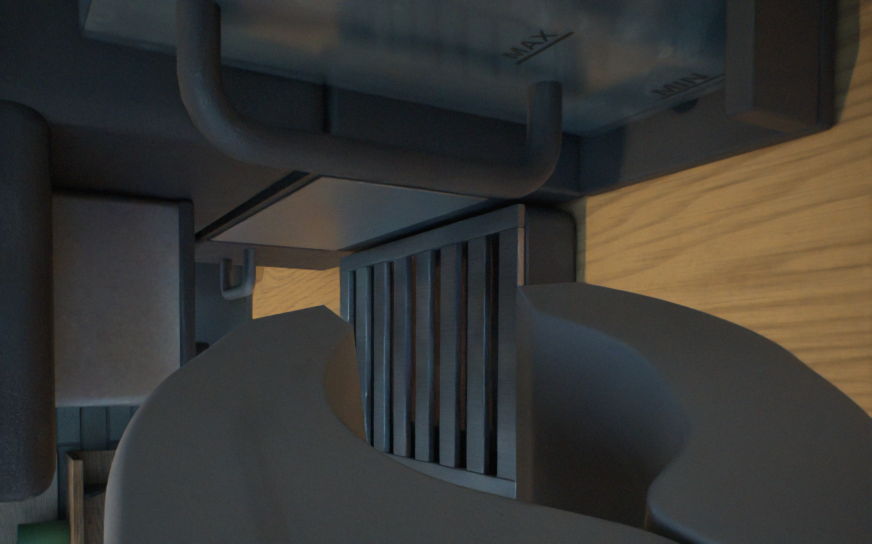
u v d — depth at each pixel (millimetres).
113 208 375
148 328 385
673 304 107
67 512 1930
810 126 271
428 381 458
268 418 80
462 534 60
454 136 345
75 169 333
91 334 372
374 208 406
